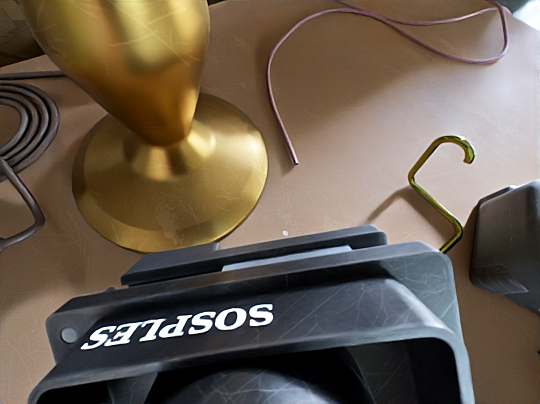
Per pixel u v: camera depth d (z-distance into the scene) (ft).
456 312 0.207
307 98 0.800
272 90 0.807
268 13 1.005
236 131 0.638
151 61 0.289
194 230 0.531
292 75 0.846
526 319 0.537
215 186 0.554
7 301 0.493
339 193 0.647
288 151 0.699
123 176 0.541
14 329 0.474
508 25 1.059
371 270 0.207
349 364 0.193
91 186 0.554
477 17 1.075
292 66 0.867
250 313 0.188
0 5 0.826
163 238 0.522
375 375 0.218
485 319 0.532
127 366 0.164
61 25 0.254
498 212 0.569
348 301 0.182
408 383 0.217
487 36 1.014
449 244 0.585
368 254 0.217
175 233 0.524
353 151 0.713
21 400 0.430
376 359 0.216
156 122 0.400
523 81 0.898
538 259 0.454
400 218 0.625
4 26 0.867
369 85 0.845
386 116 0.784
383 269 0.207
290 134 0.728
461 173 0.700
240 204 0.569
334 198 0.639
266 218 0.603
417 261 0.204
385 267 0.206
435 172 0.696
